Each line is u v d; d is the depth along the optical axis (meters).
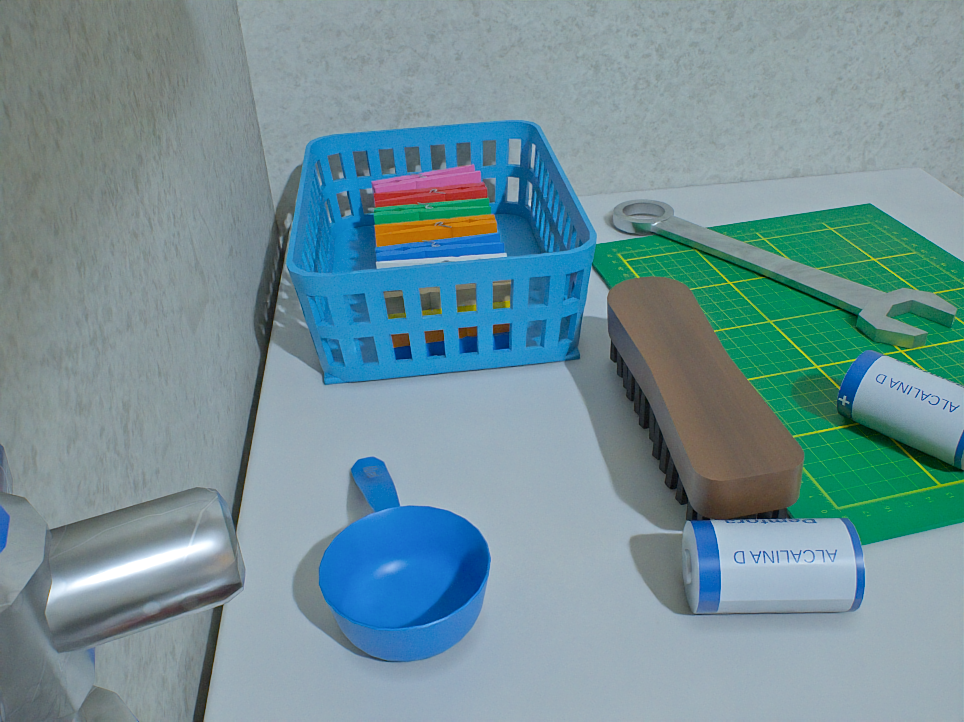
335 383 0.487
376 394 0.478
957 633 0.329
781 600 0.324
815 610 0.330
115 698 0.100
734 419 0.369
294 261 0.465
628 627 0.339
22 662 0.076
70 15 0.282
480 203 0.584
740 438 0.359
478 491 0.408
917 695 0.308
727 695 0.311
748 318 0.520
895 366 0.411
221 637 0.344
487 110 0.655
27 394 0.225
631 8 0.628
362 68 0.629
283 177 0.664
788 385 0.462
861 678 0.315
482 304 0.464
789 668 0.320
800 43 0.655
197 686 0.348
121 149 0.320
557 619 0.343
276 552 0.381
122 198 0.316
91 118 0.292
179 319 0.376
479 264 0.449
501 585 0.359
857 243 0.596
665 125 0.676
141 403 0.315
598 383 0.477
